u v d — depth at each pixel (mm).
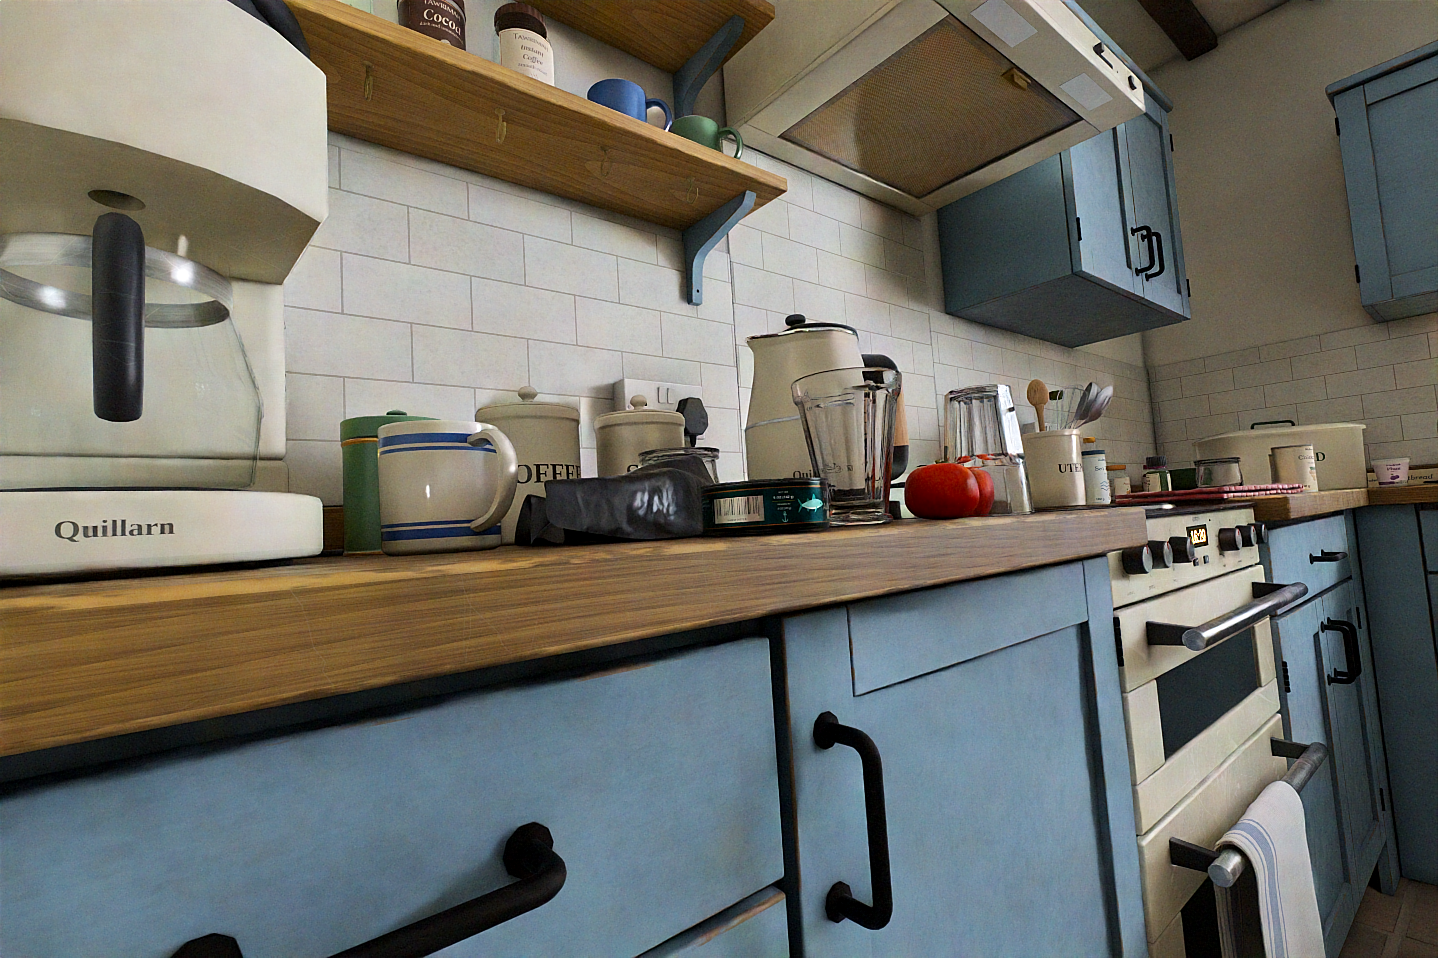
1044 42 1019
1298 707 1158
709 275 1160
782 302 1271
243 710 203
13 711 171
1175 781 763
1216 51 2327
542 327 951
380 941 217
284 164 375
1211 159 2339
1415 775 1545
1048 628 598
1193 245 2381
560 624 267
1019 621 566
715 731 354
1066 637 636
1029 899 550
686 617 306
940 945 471
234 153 350
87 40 309
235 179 353
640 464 761
